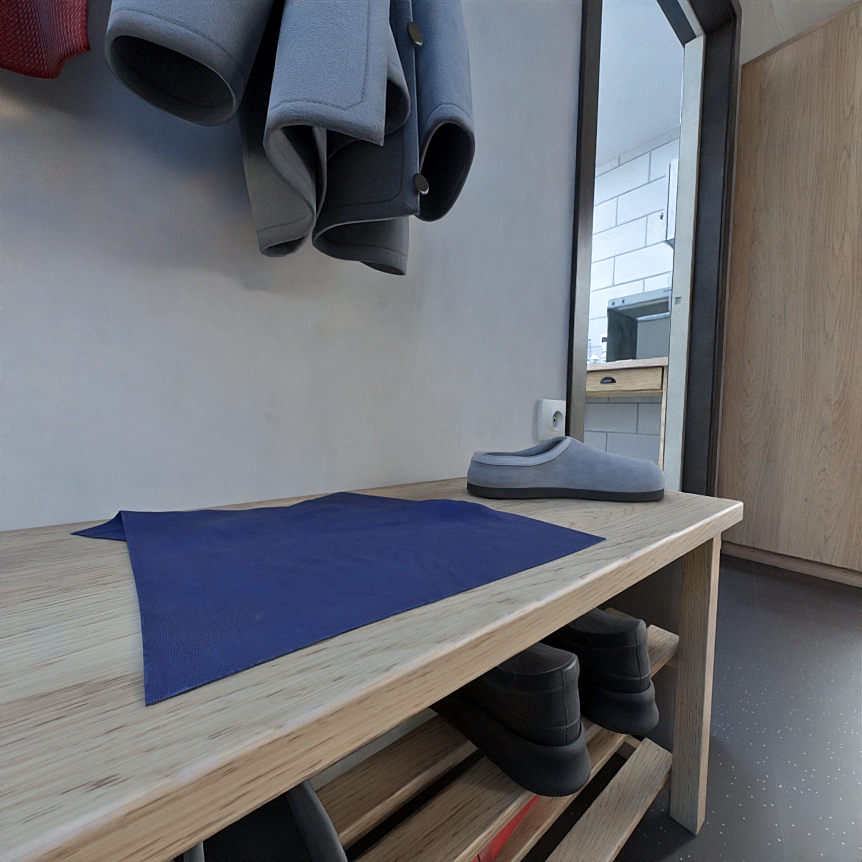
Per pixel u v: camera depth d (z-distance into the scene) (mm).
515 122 701
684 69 1548
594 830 451
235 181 418
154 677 149
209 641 173
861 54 1291
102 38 345
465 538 327
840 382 1332
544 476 494
